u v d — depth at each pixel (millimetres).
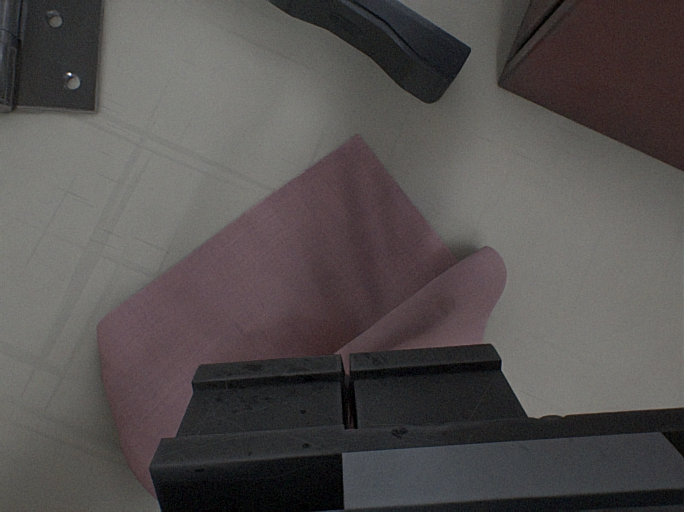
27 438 201
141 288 213
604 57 195
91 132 219
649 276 239
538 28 217
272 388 78
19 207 212
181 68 226
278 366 80
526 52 212
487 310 213
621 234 240
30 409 203
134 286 213
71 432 203
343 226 225
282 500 62
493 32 246
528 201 237
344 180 227
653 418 62
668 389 233
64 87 217
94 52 220
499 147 239
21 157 214
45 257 210
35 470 200
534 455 57
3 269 208
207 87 227
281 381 78
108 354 198
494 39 245
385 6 213
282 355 205
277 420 71
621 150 245
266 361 82
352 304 210
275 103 229
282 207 223
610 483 53
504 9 248
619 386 231
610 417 62
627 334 234
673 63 184
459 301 186
